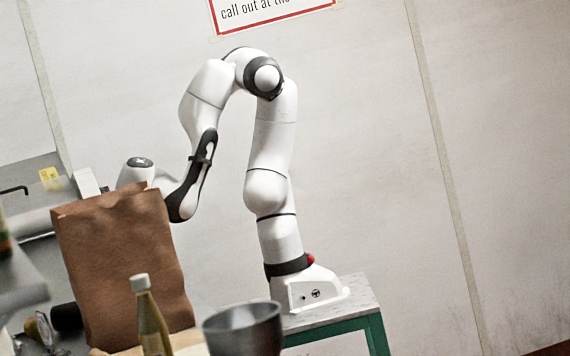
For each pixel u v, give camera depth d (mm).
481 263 5106
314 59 4858
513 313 5161
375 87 4929
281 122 3943
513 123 5084
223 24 4756
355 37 4890
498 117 5066
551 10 5079
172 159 4760
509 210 5115
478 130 5050
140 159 3839
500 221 5109
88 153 4681
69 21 4620
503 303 5146
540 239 5160
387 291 5019
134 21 4678
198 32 4739
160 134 4740
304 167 4888
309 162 4891
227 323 2499
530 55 5075
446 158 5025
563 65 5114
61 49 4622
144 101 4714
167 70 4724
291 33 4827
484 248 5103
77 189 4281
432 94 4986
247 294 4879
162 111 4734
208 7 4736
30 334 3891
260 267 4882
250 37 4790
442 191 5036
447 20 4975
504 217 5112
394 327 5040
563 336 5226
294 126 3980
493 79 5046
